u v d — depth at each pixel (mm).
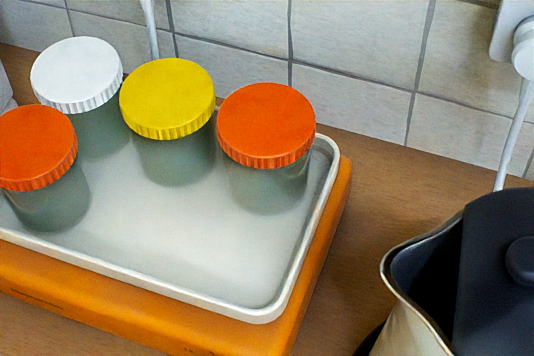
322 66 644
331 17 597
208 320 532
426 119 650
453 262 470
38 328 591
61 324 593
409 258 390
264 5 612
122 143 618
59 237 569
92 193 591
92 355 577
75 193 592
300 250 537
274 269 549
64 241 567
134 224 574
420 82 618
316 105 687
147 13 574
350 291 605
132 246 563
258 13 621
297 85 675
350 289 606
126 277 536
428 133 663
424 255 399
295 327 547
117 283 550
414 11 562
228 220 574
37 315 597
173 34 678
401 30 582
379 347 448
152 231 570
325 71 648
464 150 664
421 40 583
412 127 665
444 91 617
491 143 645
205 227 571
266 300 536
